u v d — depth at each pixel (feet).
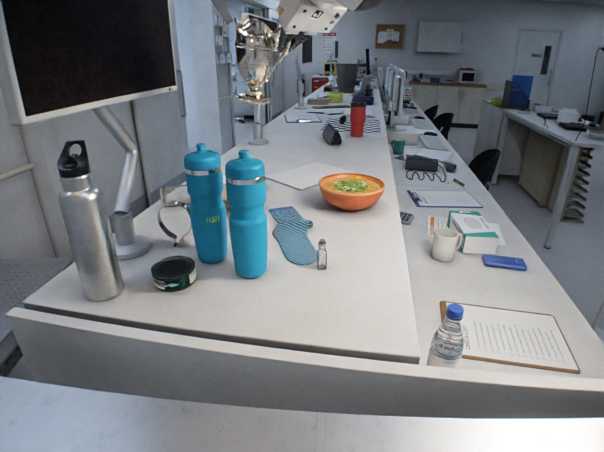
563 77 24.911
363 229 3.145
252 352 1.859
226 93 17.372
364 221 3.291
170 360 1.957
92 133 8.730
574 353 2.892
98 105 2.139
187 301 2.237
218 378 1.948
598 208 12.614
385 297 2.280
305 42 8.635
